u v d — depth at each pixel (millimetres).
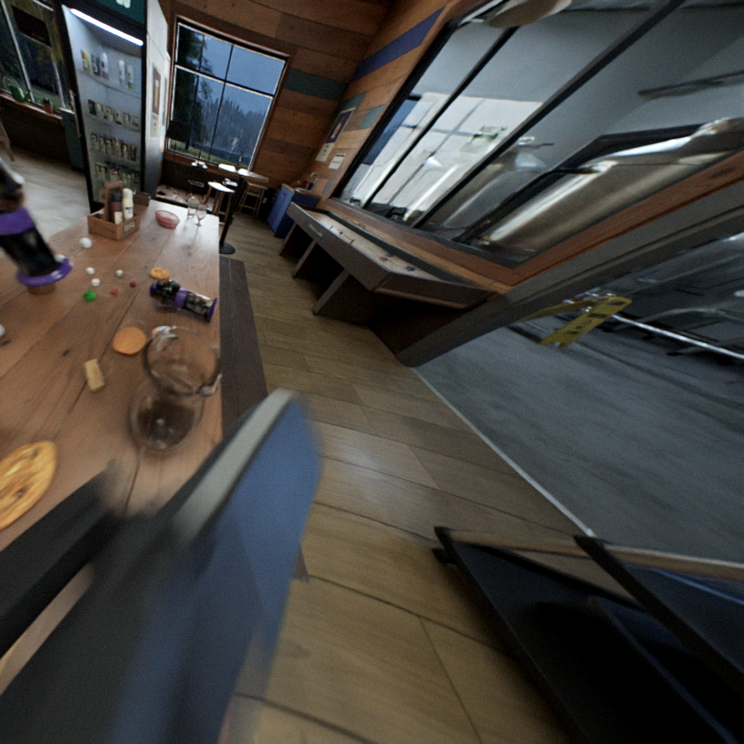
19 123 4747
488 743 767
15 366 452
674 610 647
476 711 790
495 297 1539
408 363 1879
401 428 1402
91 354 507
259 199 5177
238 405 792
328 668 741
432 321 1791
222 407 772
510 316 1502
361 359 1838
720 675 622
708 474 1760
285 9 3605
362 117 3336
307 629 768
